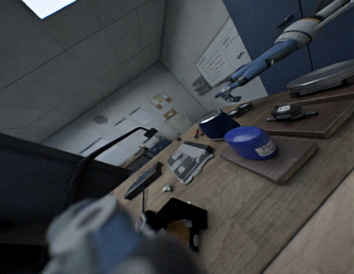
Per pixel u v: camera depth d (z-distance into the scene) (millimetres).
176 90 2504
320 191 120
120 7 923
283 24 607
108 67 1432
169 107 2554
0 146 92
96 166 146
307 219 111
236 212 154
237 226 141
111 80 1719
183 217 143
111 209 50
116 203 55
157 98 2398
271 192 148
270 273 98
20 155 100
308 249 96
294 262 95
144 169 620
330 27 526
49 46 831
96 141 2205
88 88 1524
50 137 1937
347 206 101
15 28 649
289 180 146
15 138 107
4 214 114
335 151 140
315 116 178
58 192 131
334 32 531
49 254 119
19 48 733
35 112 1274
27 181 111
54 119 1613
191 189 249
